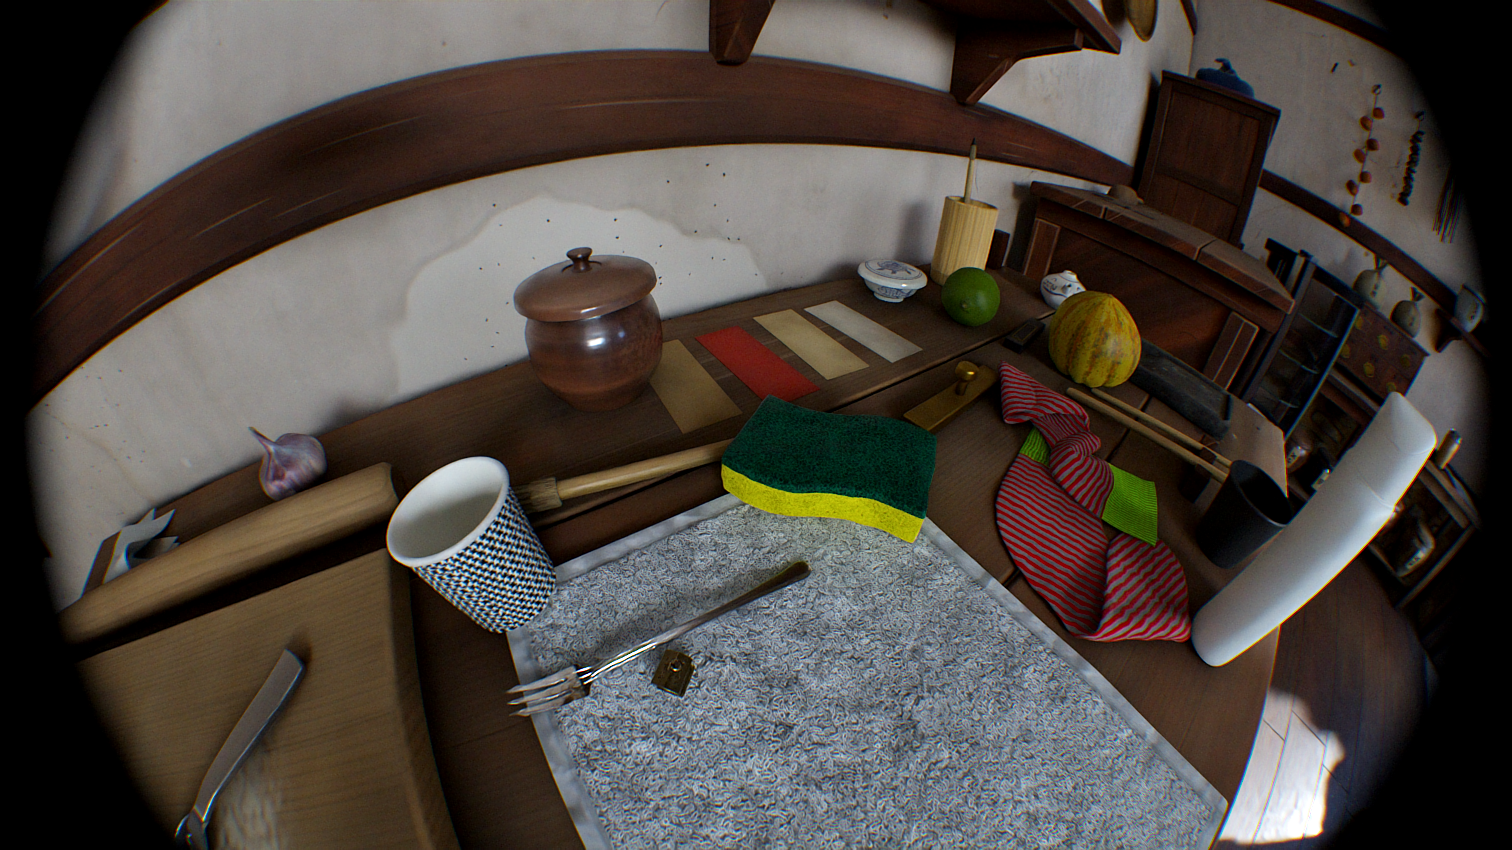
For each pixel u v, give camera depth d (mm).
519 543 158
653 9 274
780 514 223
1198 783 87
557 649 160
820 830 109
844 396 322
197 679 67
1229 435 294
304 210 197
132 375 126
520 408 298
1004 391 309
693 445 275
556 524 221
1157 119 867
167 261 123
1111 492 235
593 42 269
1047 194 623
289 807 54
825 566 202
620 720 139
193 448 195
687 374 338
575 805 110
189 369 175
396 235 265
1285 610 94
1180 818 78
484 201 297
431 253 292
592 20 256
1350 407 684
